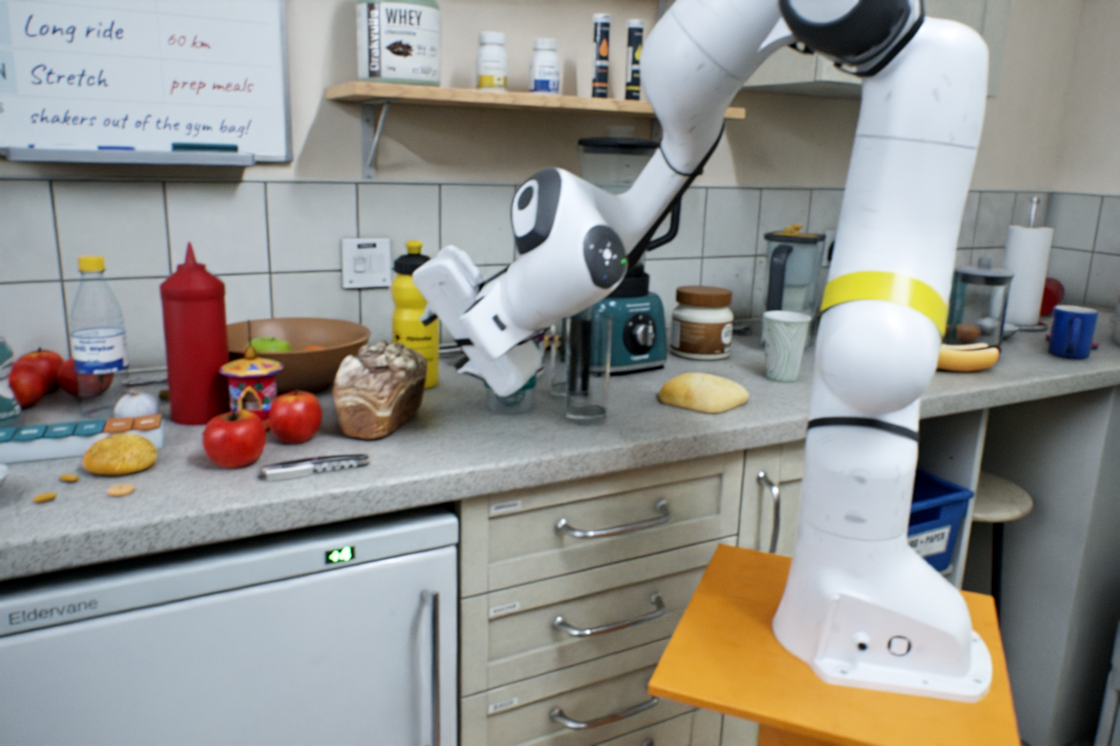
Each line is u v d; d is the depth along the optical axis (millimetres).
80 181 1269
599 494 1139
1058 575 1835
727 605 983
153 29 1267
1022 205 2348
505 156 1594
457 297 1058
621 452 1110
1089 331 1683
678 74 853
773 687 835
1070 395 1777
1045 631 1873
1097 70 2266
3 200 1229
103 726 882
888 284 753
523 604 1120
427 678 1060
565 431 1151
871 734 772
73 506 868
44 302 1283
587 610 1185
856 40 731
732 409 1278
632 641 1228
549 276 932
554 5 1572
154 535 852
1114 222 2253
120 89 1265
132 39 1257
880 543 845
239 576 914
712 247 1865
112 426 1020
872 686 837
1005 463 1924
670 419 1219
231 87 1335
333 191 1449
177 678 908
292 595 949
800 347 1432
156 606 885
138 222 1318
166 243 1344
